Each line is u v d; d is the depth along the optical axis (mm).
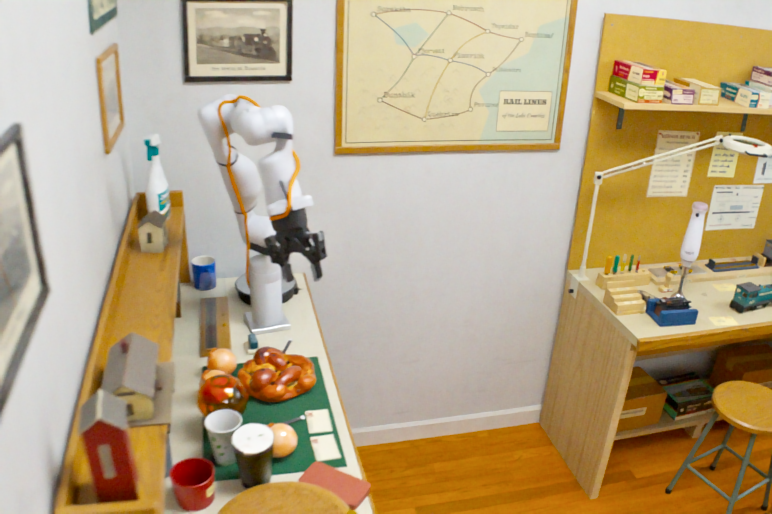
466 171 2421
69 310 1198
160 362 1361
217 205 2260
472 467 2751
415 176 2383
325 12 2068
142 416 1184
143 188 2174
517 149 2413
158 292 1630
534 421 3026
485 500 2581
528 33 2243
